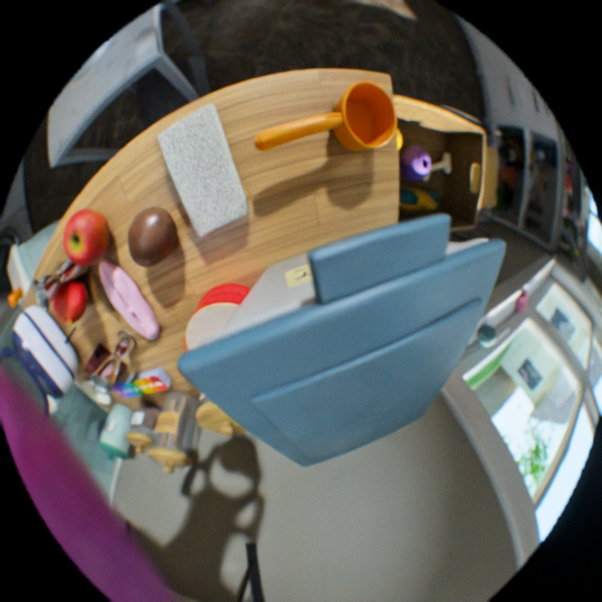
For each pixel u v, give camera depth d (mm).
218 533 229
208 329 217
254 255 234
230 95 120
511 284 473
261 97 129
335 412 128
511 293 409
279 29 347
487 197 449
